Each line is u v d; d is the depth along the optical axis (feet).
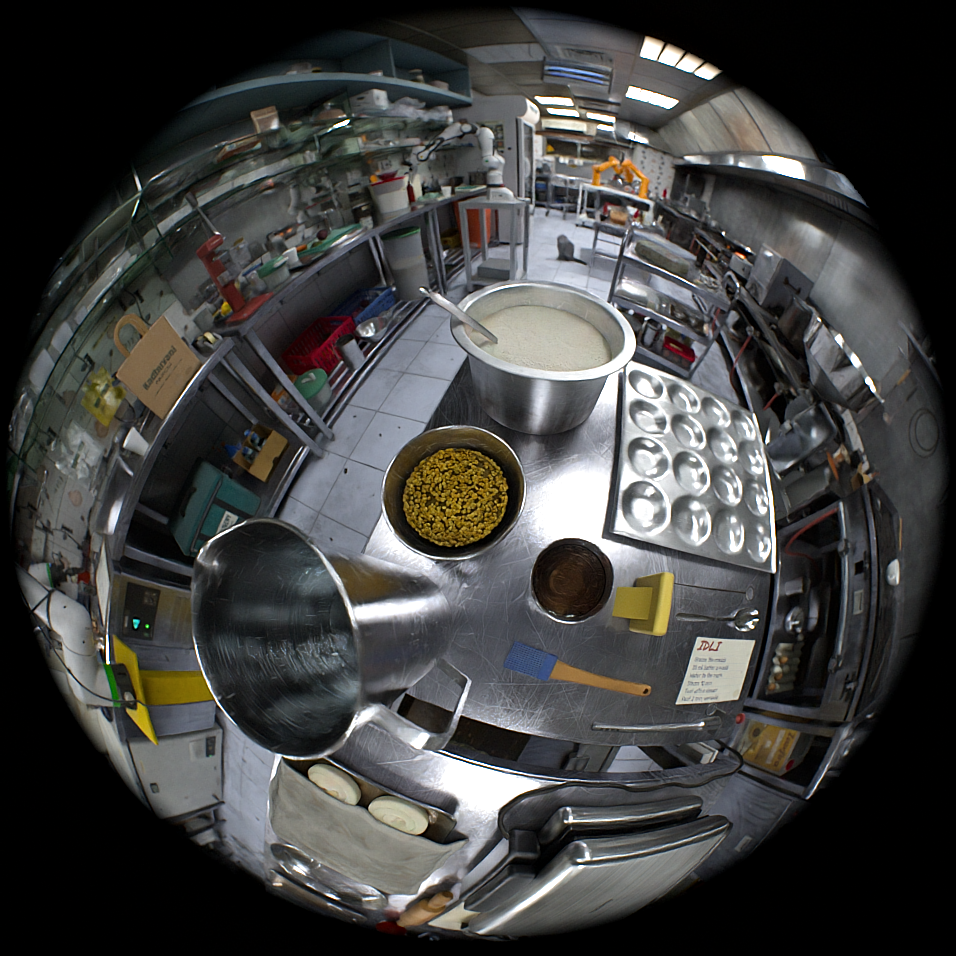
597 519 1.156
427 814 0.454
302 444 4.089
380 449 4.534
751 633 0.775
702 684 0.727
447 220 8.039
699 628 0.865
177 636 1.695
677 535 1.034
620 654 0.881
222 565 0.427
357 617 0.355
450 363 5.360
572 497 1.211
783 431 1.761
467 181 6.393
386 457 4.454
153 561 1.521
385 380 5.293
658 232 5.290
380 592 0.493
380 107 1.618
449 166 6.063
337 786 0.458
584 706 0.795
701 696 0.697
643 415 1.387
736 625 0.811
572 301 1.239
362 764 0.582
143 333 1.081
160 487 2.618
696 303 6.752
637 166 7.501
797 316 2.272
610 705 0.779
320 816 0.319
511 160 5.199
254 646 0.466
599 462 1.279
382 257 5.944
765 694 1.519
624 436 1.278
